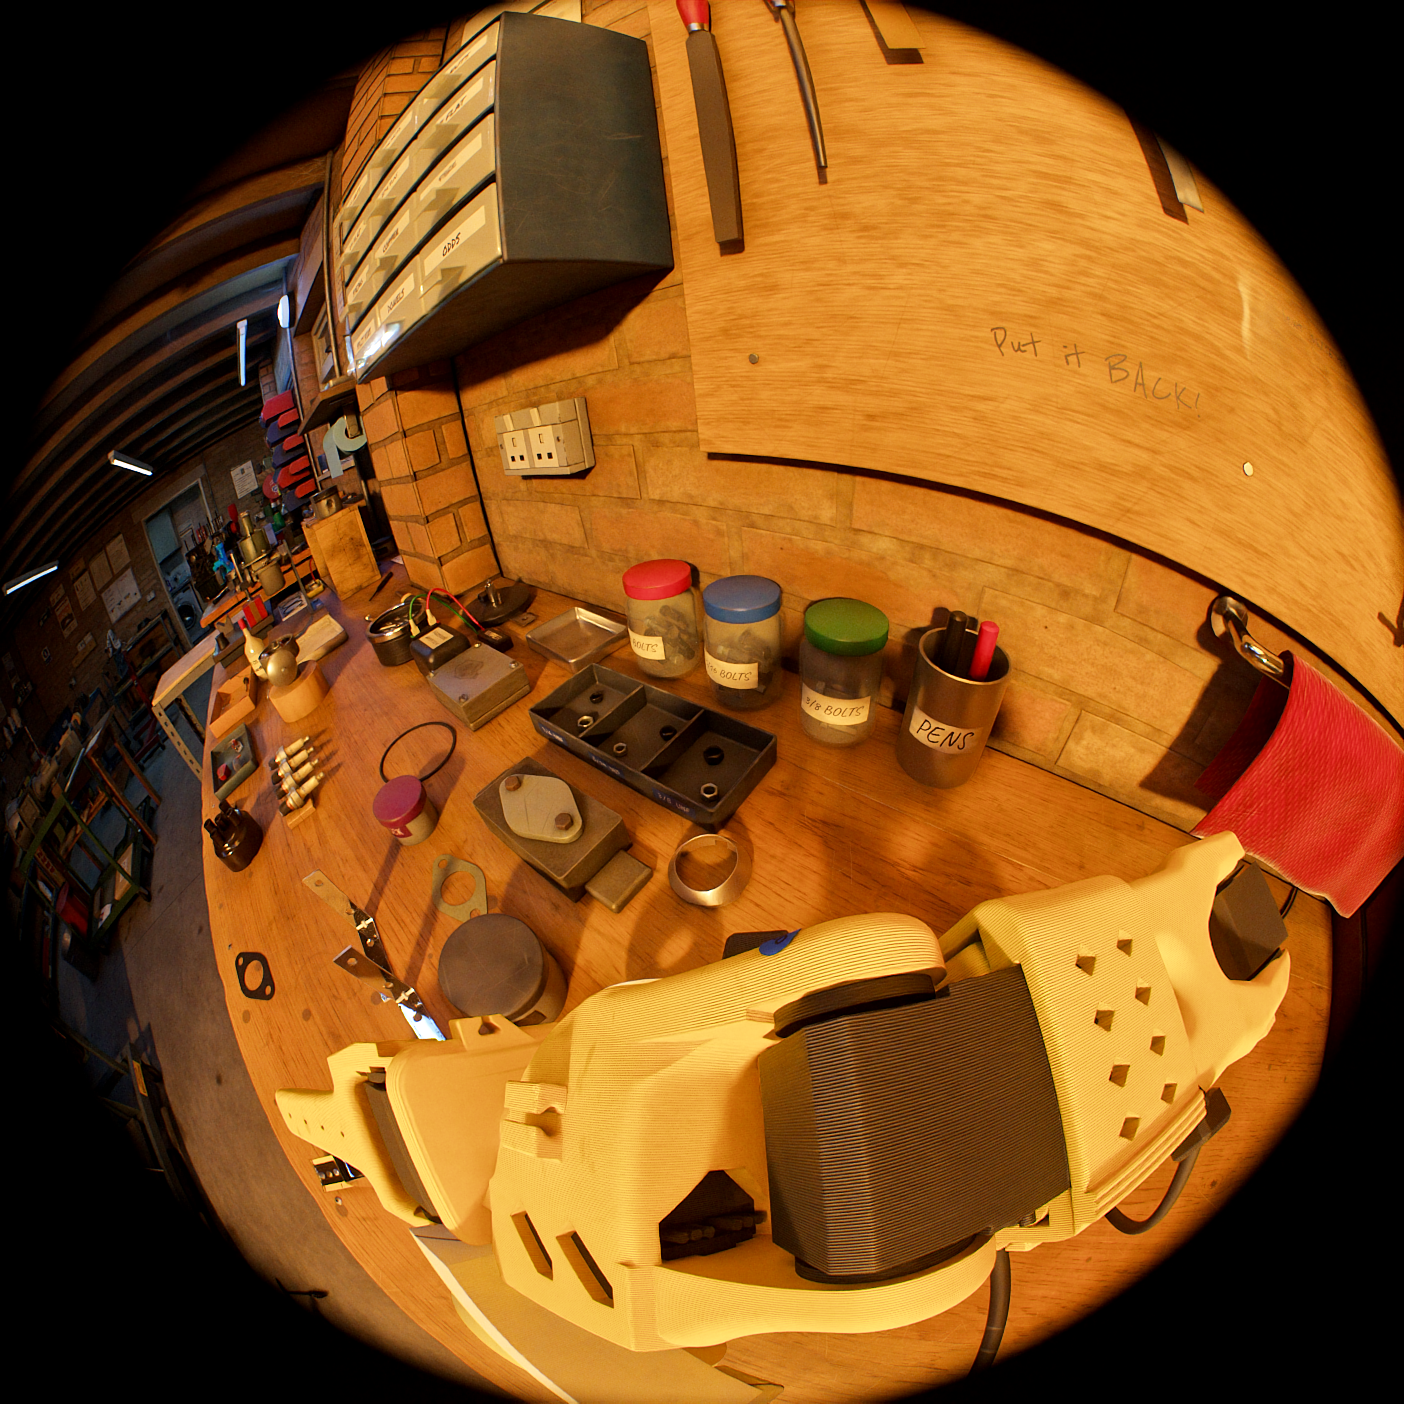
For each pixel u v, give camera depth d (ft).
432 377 1.726
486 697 1.467
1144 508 0.568
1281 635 0.441
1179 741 0.783
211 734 1.658
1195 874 0.184
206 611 4.626
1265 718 0.487
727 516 1.412
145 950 2.489
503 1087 0.204
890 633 1.282
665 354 1.164
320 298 2.795
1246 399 0.252
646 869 1.004
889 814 1.095
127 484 4.744
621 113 0.477
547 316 1.297
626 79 0.373
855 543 1.196
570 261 0.740
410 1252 0.259
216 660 2.225
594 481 1.670
